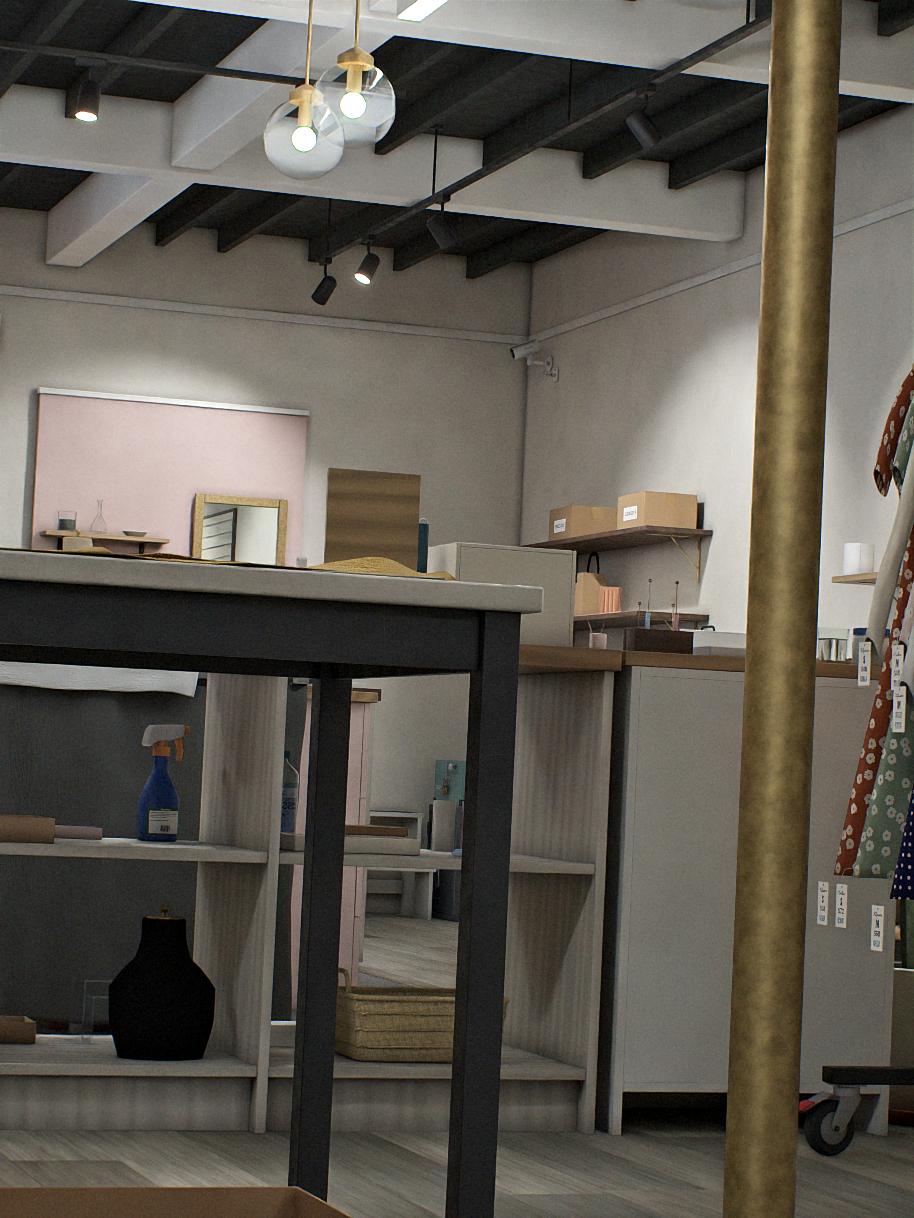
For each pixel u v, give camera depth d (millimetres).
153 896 6819
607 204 10928
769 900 1001
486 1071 3336
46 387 12583
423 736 13088
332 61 8719
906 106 9882
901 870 4904
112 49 9530
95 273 12671
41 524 12510
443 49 9037
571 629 5469
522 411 13298
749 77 8596
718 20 8460
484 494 13224
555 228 12154
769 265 1018
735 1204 999
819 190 1015
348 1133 5220
